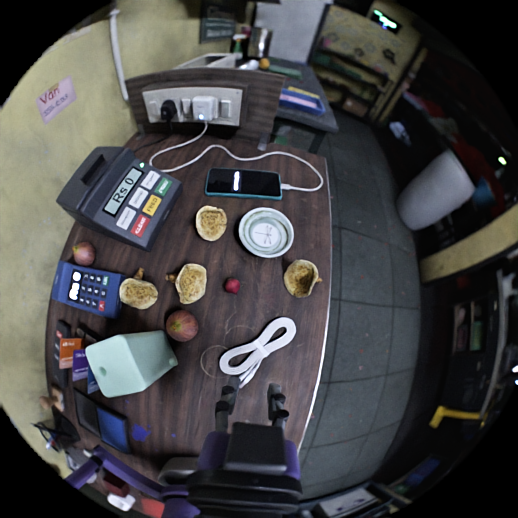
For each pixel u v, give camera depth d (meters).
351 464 0.624
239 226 0.307
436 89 2.291
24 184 0.111
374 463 0.591
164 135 0.405
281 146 0.432
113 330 0.239
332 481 0.543
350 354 0.989
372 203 1.463
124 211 0.248
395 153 2.030
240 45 0.625
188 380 0.234
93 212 0.213
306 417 0.230
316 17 0.451
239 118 0.325
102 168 0.213
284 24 0.617
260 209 0.324
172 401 0.216
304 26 0.598
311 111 0.460
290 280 0.302
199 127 0.390
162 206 0.291
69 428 0.109
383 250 1.298
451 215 1.522
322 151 1.611
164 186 0.293
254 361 0.253
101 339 0.215
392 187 1.641
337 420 0.812
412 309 1.157
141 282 0.234
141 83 0.239
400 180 1.746
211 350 0.257
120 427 0.161
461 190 0.716
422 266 1.265
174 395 0.221
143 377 0.130
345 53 1.187
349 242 1.266
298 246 0.336
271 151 0.418
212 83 0.247
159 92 0.250
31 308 0.161
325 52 1.290
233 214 0.340
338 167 1.557
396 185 1.679
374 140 2.016
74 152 0.220
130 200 0.255
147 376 0.138
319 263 0.330
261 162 0.399
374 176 1.633
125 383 0.119
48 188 0.182
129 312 0.255
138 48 0.180
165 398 0.216
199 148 0.394
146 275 0.281
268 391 0.167
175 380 0.231
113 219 0.238
